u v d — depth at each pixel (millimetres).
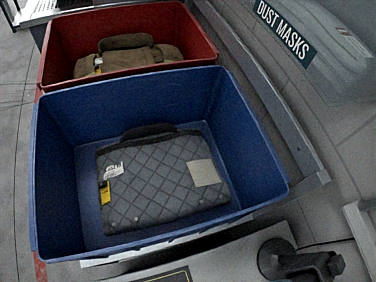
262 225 768
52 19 688
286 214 610
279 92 533
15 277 966
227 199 679
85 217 640
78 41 830
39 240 352
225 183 694
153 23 883
